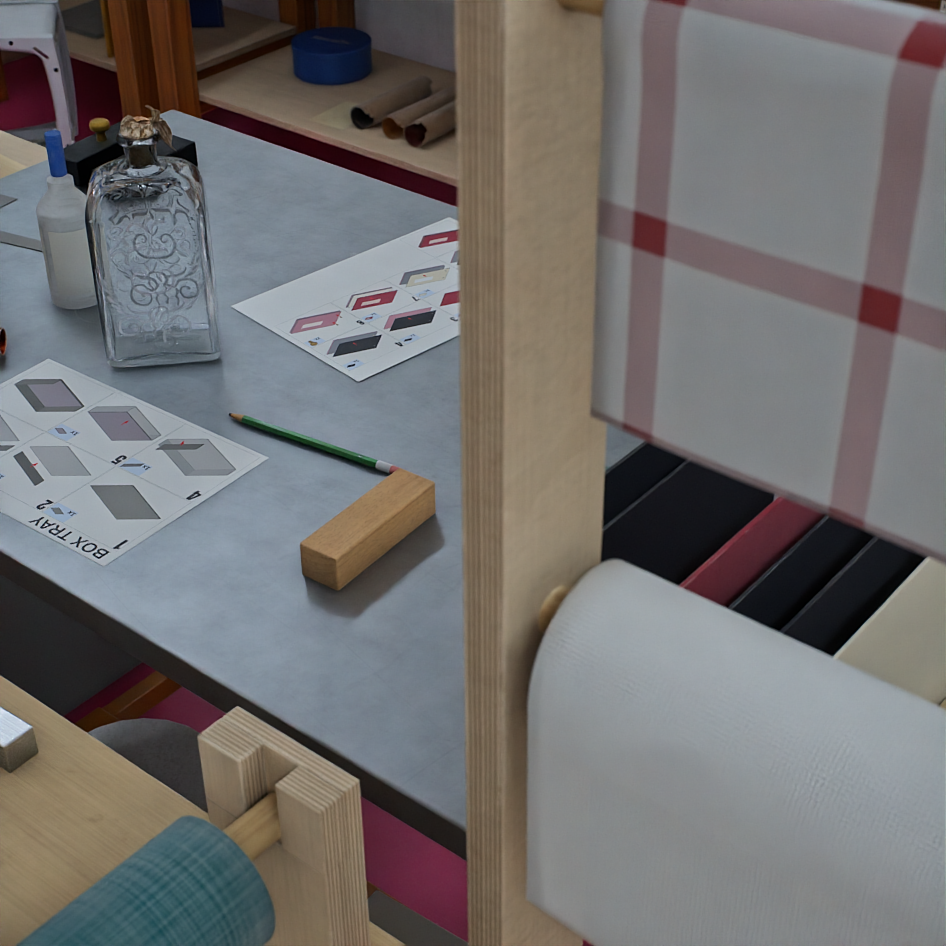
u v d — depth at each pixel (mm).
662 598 656
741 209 518
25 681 2267
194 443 1346
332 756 1053
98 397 1407
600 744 648
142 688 2134
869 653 879
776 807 601
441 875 2103
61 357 1465
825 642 913
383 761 1040
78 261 1513
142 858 804
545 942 815
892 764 583
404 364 1450
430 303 1540
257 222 1691
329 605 1170
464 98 546
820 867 598
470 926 786
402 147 3547
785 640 637
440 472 1309
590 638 647
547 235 584
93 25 4173
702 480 1015
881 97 468
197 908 786
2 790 1063
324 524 1201
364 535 1189
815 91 481
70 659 2324
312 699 1088
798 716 602
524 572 660
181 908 782
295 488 1292
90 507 1272
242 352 1470
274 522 1254
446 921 2042
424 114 3604
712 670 624
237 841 833
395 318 1517
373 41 4212
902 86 463
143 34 3805
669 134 523
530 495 642
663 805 640
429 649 1130
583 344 632
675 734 623
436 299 1547
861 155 483
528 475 635
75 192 1496
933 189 473
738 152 510
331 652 1128
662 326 562
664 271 550
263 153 1838
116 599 1178
